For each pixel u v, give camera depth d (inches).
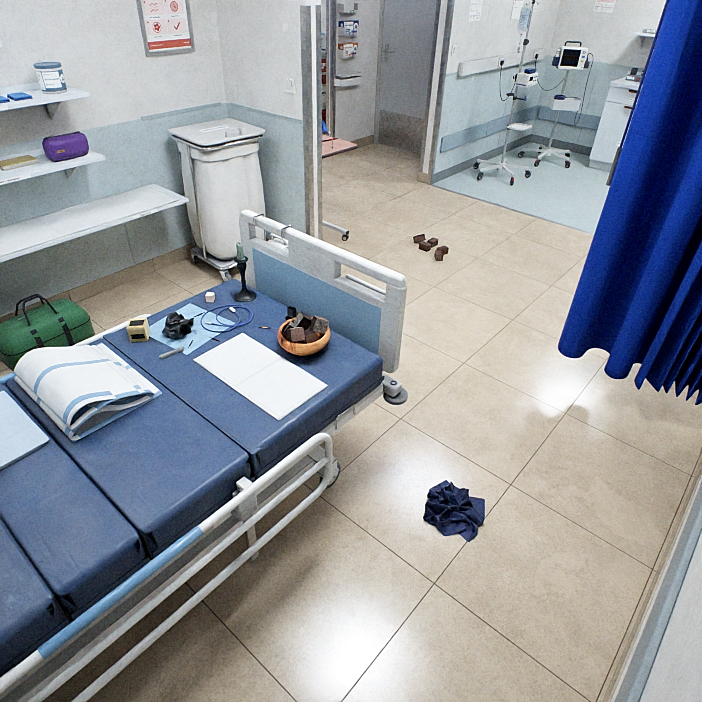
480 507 84.26
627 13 210.51
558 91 241.49
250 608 70.09
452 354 117.02
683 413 103.56
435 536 79.82
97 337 78.89
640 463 92.72
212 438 61.07
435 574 74.82
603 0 213.73
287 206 141.11
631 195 83.34
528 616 70.25
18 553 48.59
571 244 165.38
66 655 57.11
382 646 66.66
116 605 52.98
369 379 73.71
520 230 172.82
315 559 76.17
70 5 102.14
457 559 76.81
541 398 106.00
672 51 70.87
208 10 124.07
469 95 200.12
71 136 105.62
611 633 68.63
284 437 62.98
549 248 162.49
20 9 96.25
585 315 97.99
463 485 87.79
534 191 203.32
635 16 209.20
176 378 69.47
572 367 114.51
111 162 121.87
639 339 93.44
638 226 90.19
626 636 68.34
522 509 84.21
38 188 112.05
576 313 98.99
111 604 46.77
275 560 75.85
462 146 212.29
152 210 118.78
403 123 234.81
